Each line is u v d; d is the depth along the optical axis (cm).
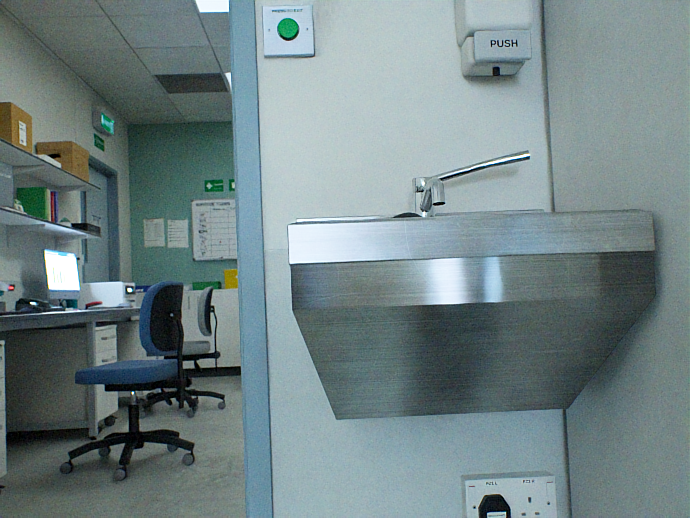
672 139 75.6
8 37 449.1
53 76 525.9
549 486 110.0
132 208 730.6
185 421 439.8
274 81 116.1
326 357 83.0
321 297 76.8
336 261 76.8
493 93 117.5
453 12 117.9
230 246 731.2
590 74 96.9
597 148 95.5
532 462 114.5
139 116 706.6
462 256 77.4
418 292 77.2
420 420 114.1
